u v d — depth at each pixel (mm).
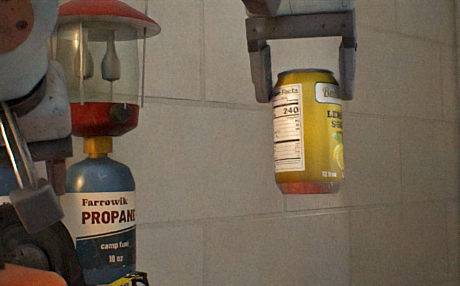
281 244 1256
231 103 1184
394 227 1520
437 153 1669
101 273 814
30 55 395
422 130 1625
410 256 1560
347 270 1392
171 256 1074
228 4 1190
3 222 590
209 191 1137
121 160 1017
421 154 1616
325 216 1350
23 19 371
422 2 1654
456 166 1732
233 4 1199
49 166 492
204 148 1134
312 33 574
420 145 1615
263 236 1223
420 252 1591
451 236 1697
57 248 634
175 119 1094
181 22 1113
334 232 1368
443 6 1726
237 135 1190
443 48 1715
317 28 572
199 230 1118
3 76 396
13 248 593
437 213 1654
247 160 1204
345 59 580
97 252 814
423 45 1647
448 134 1711
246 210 1196
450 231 1694
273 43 1268
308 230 1312
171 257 1074
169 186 1078
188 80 1117
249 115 1213
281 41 1284
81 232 816
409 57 1600
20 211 383
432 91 1667
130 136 1031
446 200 1688
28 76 410
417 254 1582
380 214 1484
